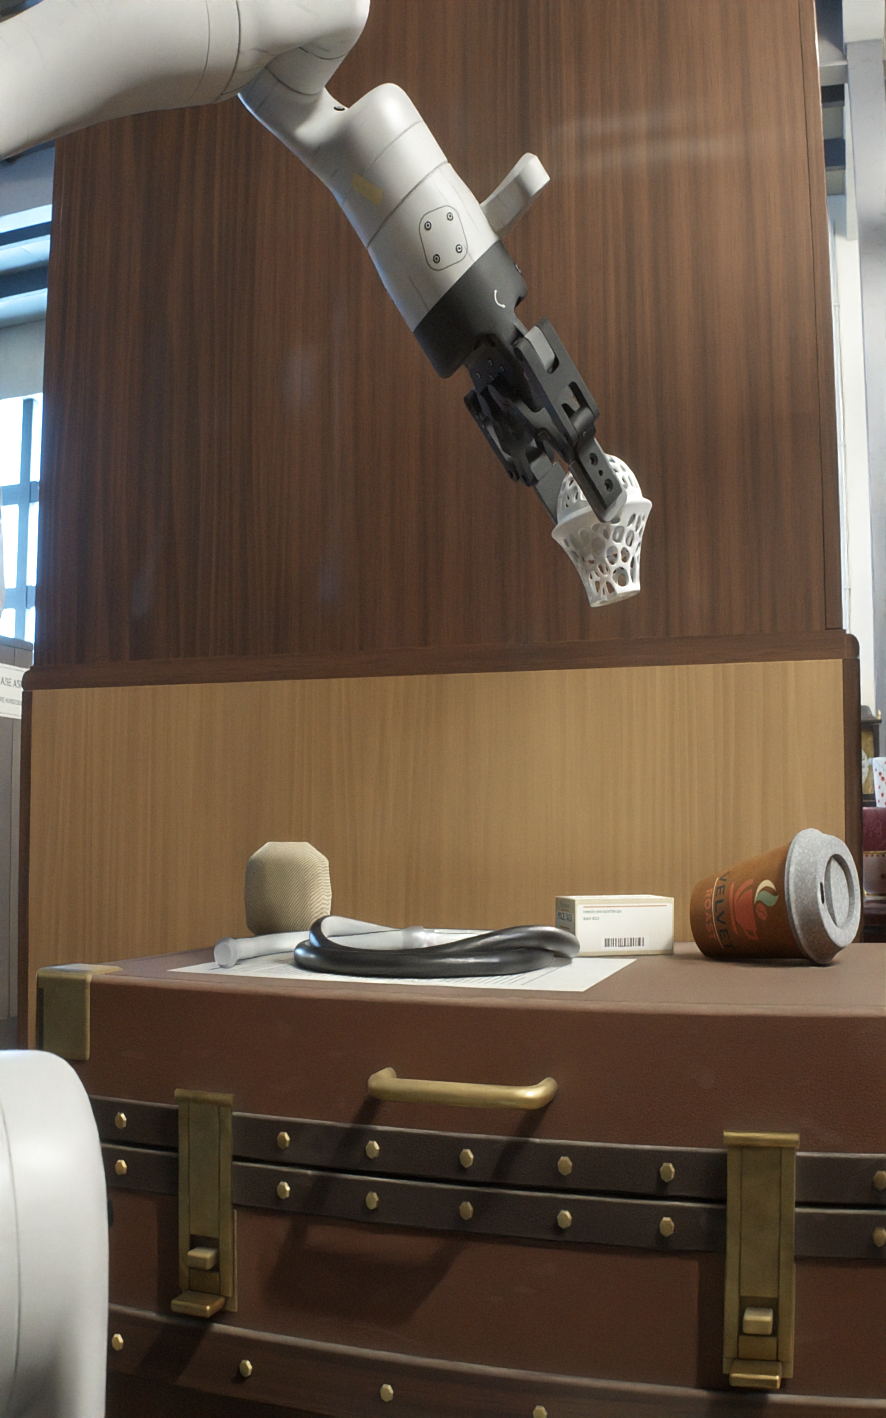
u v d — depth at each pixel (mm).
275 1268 761
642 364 1589
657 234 1594
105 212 1875
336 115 805
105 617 1822
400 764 1658
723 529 1542
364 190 781
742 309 1552
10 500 8540
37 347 8474
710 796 1525
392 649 1673
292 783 1706
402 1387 721
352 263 1732
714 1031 686
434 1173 730
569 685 1592
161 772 1774
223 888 1729
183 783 1761
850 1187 654
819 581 1499
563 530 823
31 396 8488
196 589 1775
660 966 911
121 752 1797
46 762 1839
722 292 1561
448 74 1705
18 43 631
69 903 1810
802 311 1527
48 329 1894
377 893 1656
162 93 683
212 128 1823
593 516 808
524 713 1608
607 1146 699
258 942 958
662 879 1537
